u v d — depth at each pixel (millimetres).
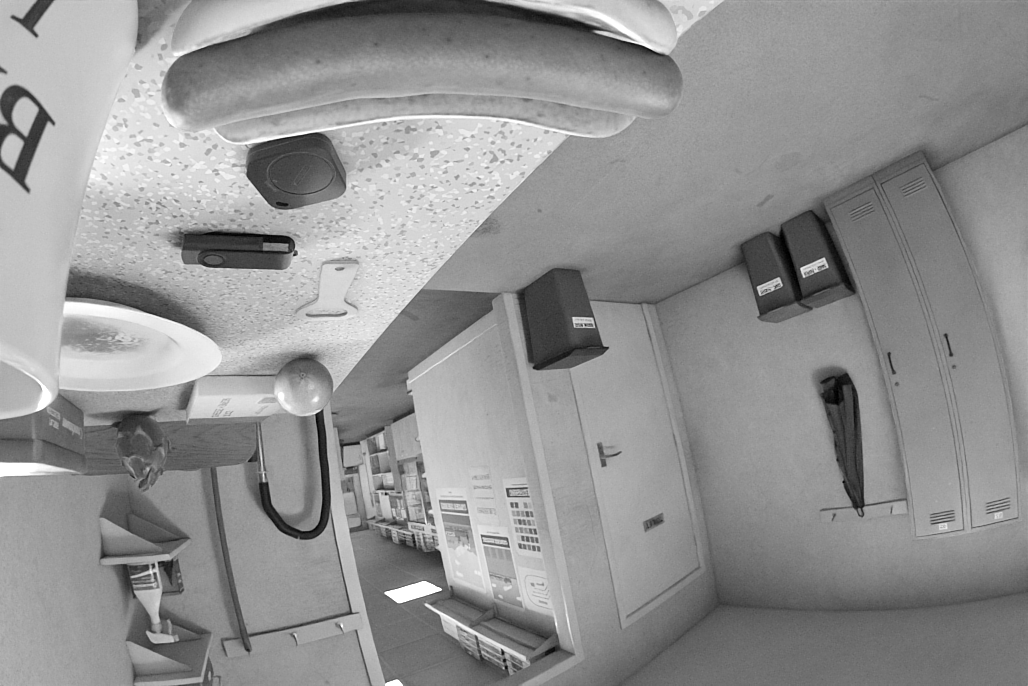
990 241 1324
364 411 5688
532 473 2205
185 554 1178
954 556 1451
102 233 129
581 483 2317
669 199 1654
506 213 1560
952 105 997
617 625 2168
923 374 1443
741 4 728
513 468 2524
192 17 51
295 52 67
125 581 879
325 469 1487
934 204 1329
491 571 2798
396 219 194
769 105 1104
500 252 1877
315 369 356
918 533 1408
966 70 785
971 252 1427
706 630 2410
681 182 1532
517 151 163
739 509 2655
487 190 187
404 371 3790
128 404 383
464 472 3042
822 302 2013
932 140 1259
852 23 733
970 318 1243
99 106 53
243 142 85
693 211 1790
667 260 2348
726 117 1160
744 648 2032
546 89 89
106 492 897
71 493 654
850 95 1035
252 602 1263
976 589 1288
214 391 354
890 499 1827
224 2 52
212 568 1220
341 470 6682
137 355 251
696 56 902
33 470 277
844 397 1944
